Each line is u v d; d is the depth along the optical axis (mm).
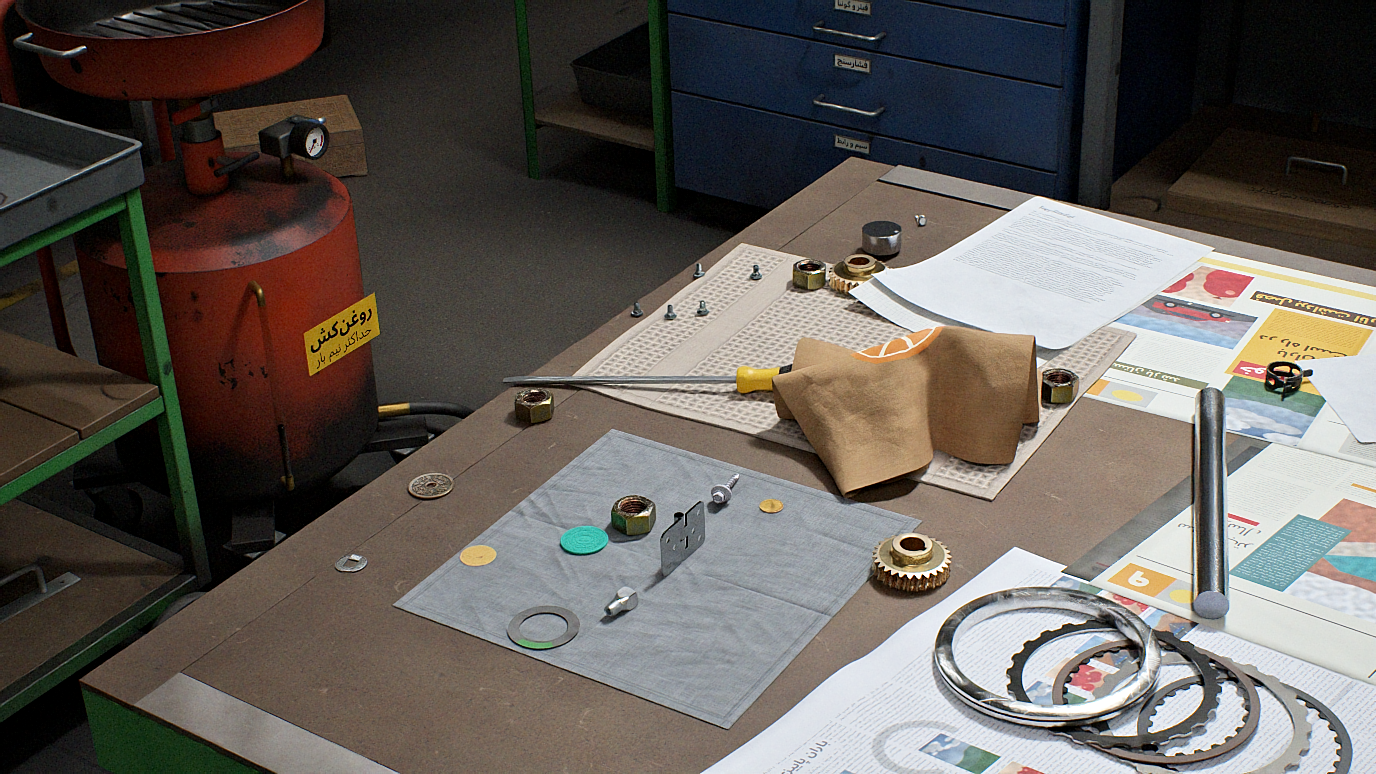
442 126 4654
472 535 1637
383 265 4031
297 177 3001
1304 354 1846
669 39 3965
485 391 3574
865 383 1691
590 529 1632
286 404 2939
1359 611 1506
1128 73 3759
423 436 3185
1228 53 3949
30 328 3847
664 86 4062
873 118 3771
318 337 2932
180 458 2728
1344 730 1387
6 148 2649
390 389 3593
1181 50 3958
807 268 2005
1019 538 1605
